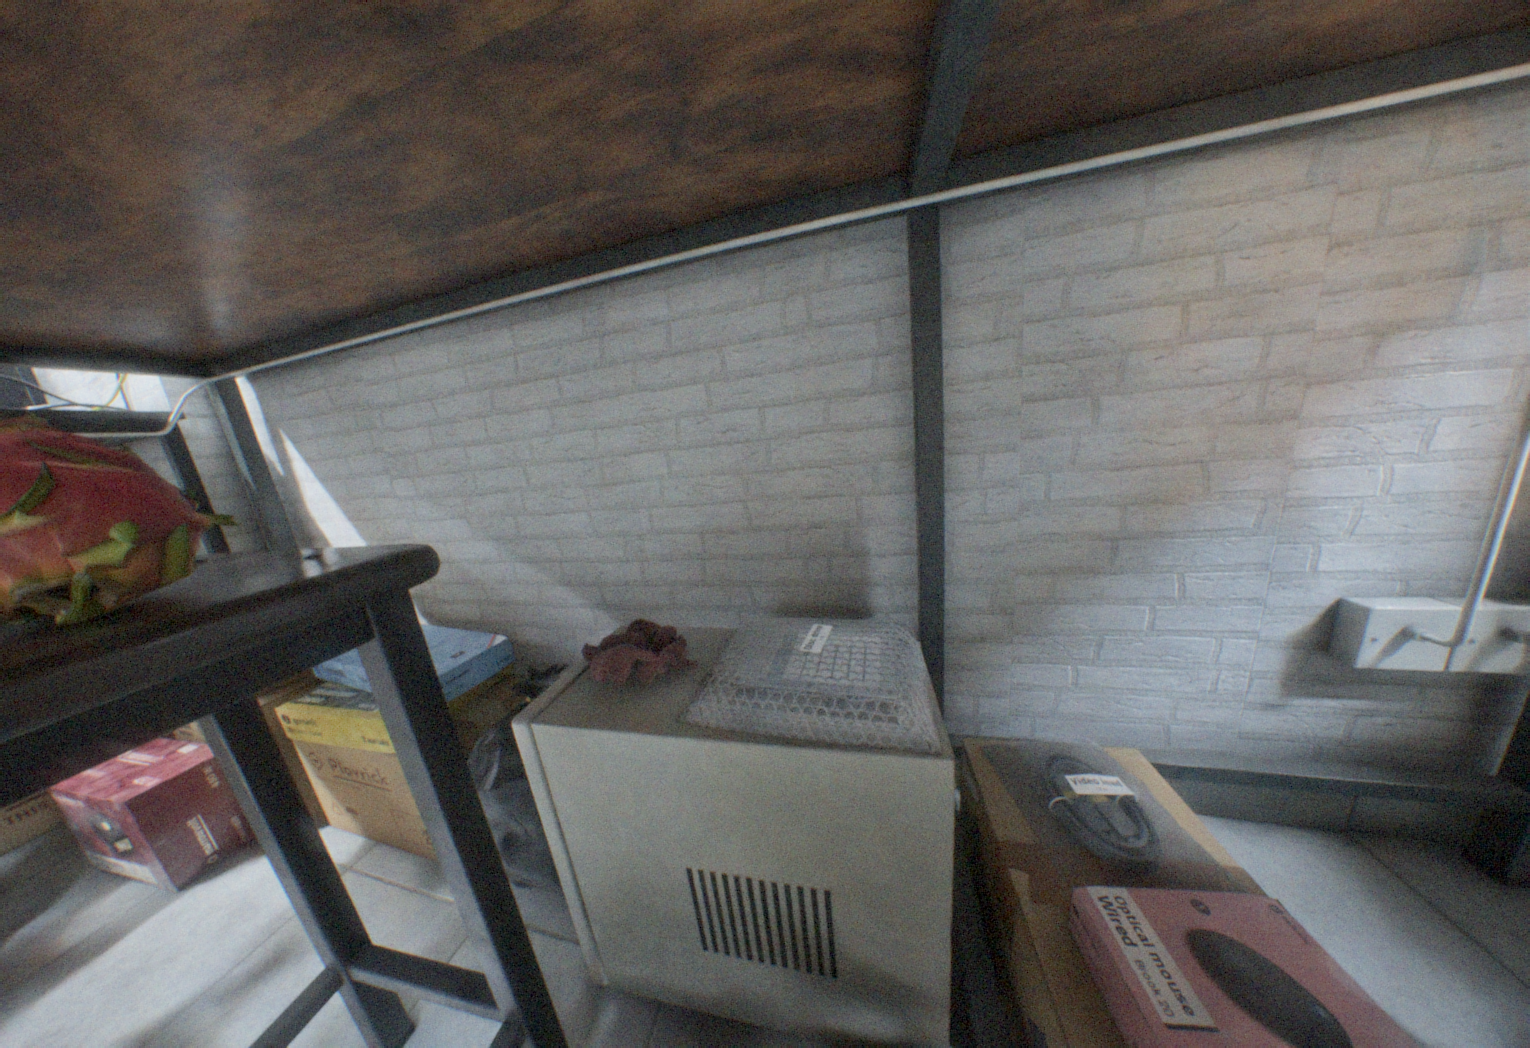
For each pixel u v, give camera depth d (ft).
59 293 1.469
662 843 1.110
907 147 1.202
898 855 0.943
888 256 1.543
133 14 0.649
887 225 1.518
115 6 0.635
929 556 1.604
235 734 0.967
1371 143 1.143
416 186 1.146
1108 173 1.316
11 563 0.462
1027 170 1.231
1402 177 1.143
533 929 1.569
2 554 0.460
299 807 1.072
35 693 0.385
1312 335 1.282
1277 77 1.031
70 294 1.485
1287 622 1.494
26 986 1.504
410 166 1.066
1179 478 1.475
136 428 2.366
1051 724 1.827
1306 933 0.756
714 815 1.040
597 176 1.196
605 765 1.082
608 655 1.147
